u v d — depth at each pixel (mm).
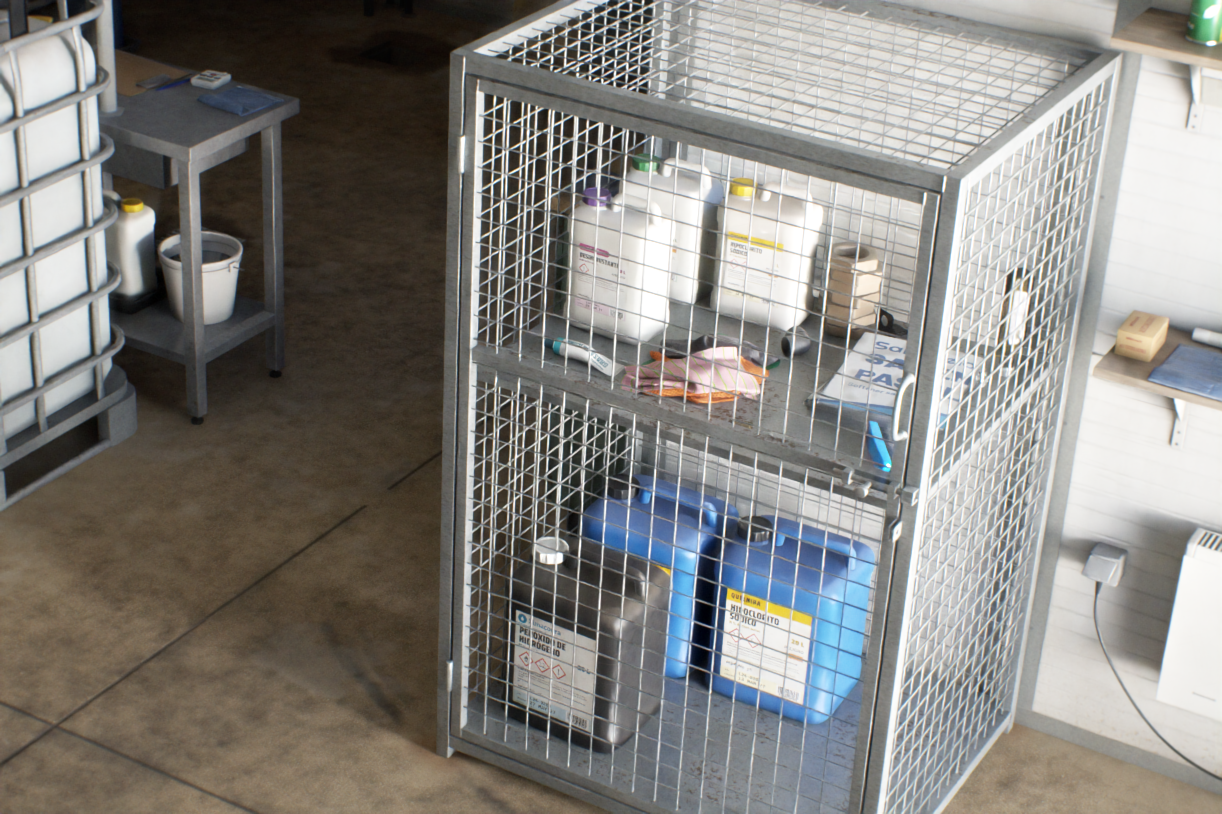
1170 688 4706
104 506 5660
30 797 4644
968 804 4782
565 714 4770
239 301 6261
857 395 4366
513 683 4817
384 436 6046
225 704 4958
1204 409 4531
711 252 4755
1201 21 4074
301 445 5981
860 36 4344
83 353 5764
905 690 5032
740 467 5158
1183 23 4190
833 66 4650
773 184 4597
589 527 4967
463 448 4468
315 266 6961
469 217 4240
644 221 4495
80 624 5200
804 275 4638
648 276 4507
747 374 4403
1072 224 4386
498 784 4760
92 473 5798
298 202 7385
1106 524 4743
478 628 4816
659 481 5101
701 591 4959
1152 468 4639
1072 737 4987
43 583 5341
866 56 4242
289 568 5453
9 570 5382
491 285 6906
